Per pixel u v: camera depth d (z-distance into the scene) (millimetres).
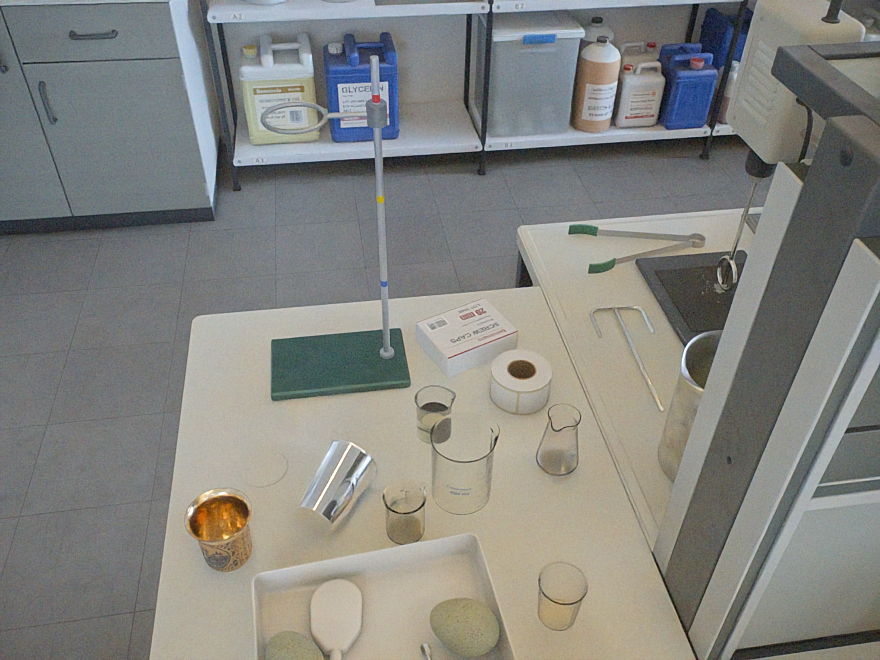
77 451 2277
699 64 3350
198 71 3086
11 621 1884
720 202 3366
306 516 991
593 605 939
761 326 690
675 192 3423
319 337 1271
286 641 838
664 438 1075
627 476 1083
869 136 554
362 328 1314
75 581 1964
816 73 638
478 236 3144
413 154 3403
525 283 1577
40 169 2874
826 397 611
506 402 1161
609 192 3416
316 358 1233
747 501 745
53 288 2846
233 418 1157
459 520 1027
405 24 3487
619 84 3452
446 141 3426
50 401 2425
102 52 2648
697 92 3421
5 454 2266
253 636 904
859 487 706
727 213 1598
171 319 2727
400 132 3482
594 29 3475
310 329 1310
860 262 556
